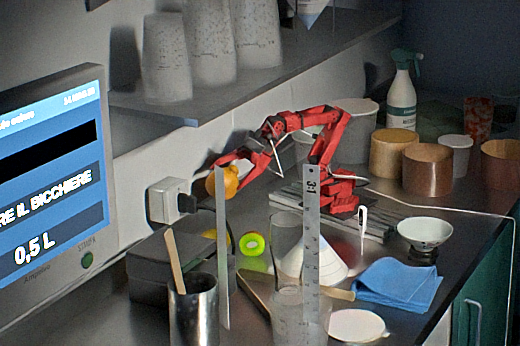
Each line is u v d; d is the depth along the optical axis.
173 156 2.047
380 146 2.460
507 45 3.071
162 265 1.783
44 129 1.415
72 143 1.475
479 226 2.210
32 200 1.415
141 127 1.747
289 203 2.250
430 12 3.139
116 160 1.867
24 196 1.398
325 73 2.694
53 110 1.426
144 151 1.947
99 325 1.771
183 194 1.965
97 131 1.527
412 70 3.231
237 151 2.039
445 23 3.130
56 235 1.476
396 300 1.847
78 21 1.704
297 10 2.166
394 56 2.652
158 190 1.944
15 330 1.650
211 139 2.180
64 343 1.714
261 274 1.931
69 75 1.456
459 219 2.244
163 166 2.018
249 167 2.367
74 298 1.780
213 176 2.048
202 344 1.660
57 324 1.748
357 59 2.892
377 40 3.017
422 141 2.740
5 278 1.392
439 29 3.145
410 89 2.661
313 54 2.074
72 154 1.480
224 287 1.737
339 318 1.797
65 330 1.754
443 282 1.952
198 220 2.138
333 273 1.938
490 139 2.773
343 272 1.961
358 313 1.816
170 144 2.029
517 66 3.080
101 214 1.570
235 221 2.204
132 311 1.819
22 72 1.598
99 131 1.531
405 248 2.093
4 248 1.380
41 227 1.443
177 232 1.891
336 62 2.752
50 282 1.484
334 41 2.187
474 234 2.169
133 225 1.954
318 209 1.703
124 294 1.879
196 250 1.819
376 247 2.094
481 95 3.161
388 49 3.119
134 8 1.844
